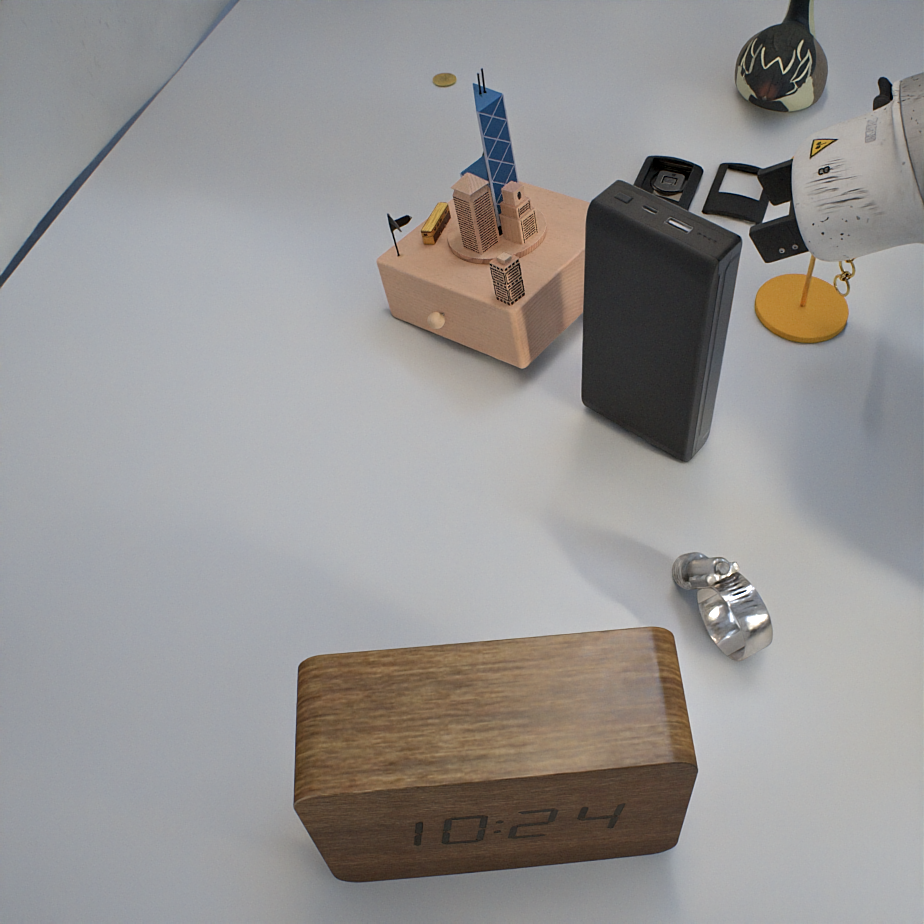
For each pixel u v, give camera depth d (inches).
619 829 17.25
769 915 17.93
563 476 23.44
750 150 30.65
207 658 20.66
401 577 21.85
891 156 17.01
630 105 31.89
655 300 20.34
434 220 25.05
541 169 29.90
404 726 15.45
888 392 25.09
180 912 17.74
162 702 20.07
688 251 19.09
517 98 32.02
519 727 15.48
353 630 21.10
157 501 22.87
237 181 29.49
